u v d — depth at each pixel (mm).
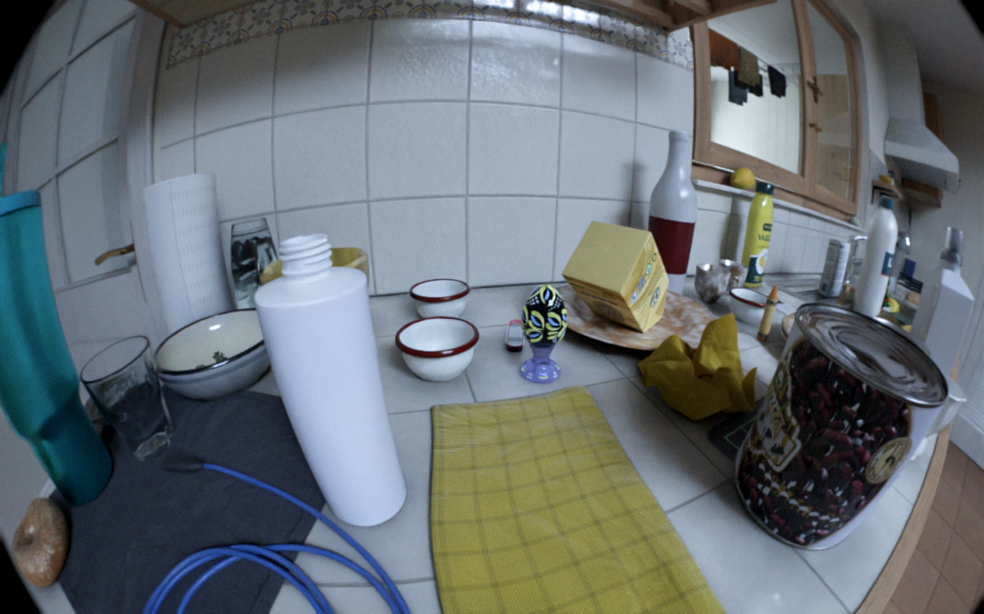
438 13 377
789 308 527
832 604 82
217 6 230
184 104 302
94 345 421
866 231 925
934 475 115
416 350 288
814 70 615
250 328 340
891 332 141
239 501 160
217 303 341
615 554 154
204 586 96
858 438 100
